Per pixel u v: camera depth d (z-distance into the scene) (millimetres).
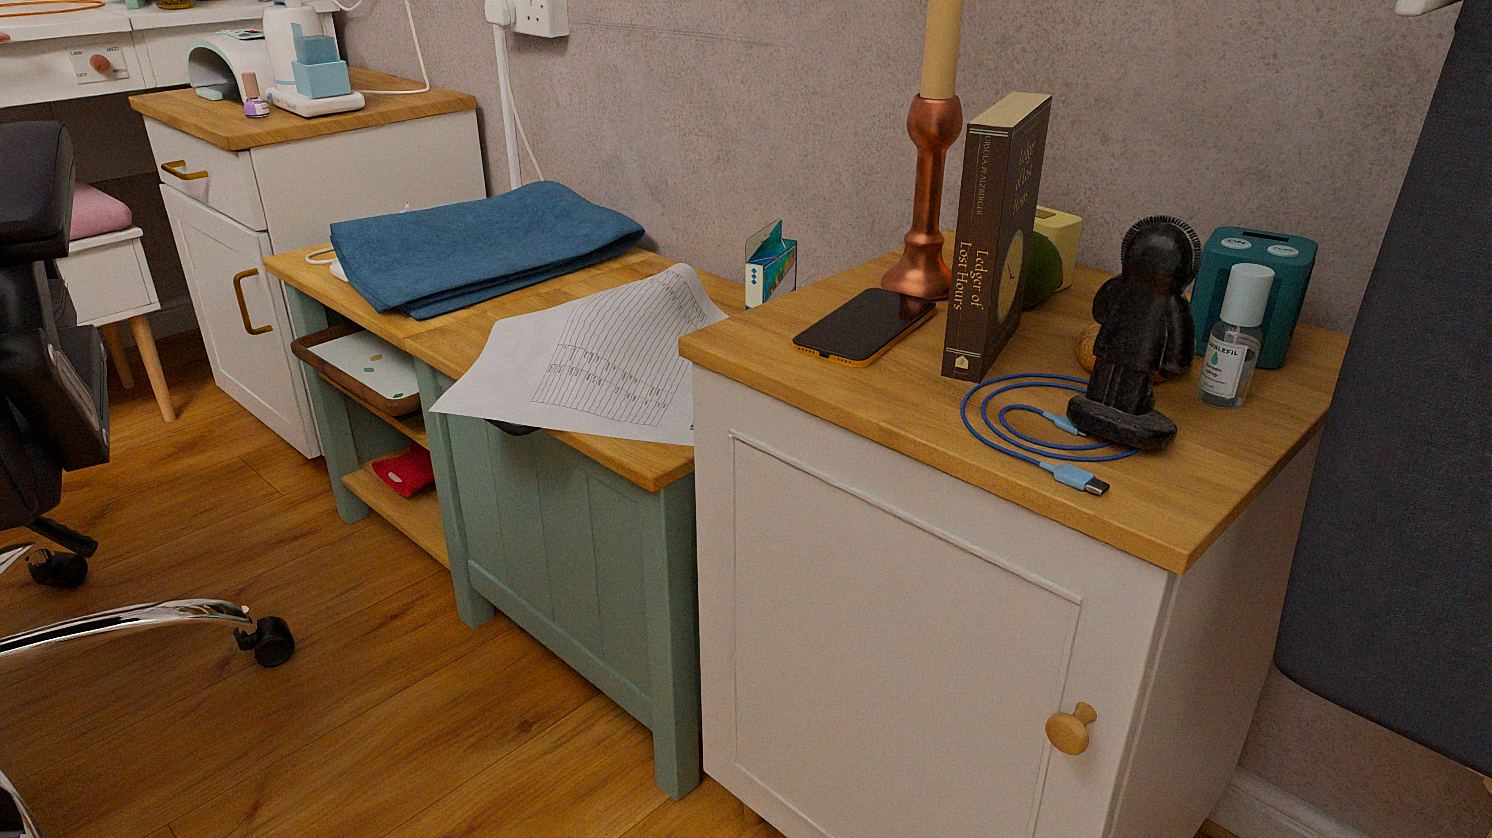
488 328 1248
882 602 801
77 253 1764
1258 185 888
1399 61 784
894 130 1140
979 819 810
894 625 801
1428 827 983
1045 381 784
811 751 946
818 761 944
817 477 800
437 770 1227
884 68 1120
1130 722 669
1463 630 566
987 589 716
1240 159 891
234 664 1392
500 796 1193
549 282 1387
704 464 907
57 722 1298
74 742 1268
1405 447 553
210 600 1333
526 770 1227
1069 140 997
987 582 714
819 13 1157
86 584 1549
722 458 884
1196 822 1018
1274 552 827
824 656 880
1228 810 1124
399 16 1806
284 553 1618
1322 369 802
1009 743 755
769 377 794
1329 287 876
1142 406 684
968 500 700
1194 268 645
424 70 1758
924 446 703
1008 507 677
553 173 1639
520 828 1153
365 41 1925
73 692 1345
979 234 728
